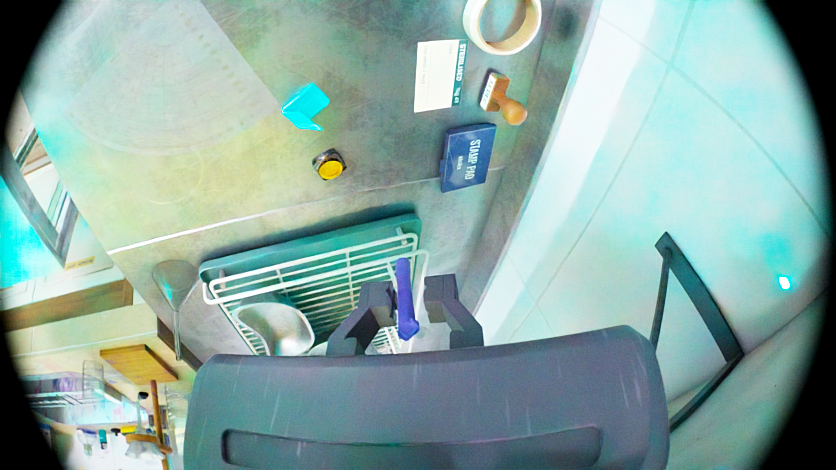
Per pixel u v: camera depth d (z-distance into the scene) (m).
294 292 0.584
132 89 0.254
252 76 0.305
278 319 0.566
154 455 0.751
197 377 0.149
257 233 0.460
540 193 0.497
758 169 0.194
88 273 0.601
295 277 0.555
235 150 0.357
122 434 0.755
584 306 0.451
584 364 0.121
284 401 0.134
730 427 0.107
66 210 0.466
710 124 0.231
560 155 0.439
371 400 0.130
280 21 0.275
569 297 0.479
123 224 0.355
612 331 0.128
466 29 0.337
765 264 0.200
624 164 0.343
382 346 0.837
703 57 0.215
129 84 0.249
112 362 0.492
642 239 0.340
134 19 0.208
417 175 0.488
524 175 0.496
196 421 0.130
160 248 0.408
